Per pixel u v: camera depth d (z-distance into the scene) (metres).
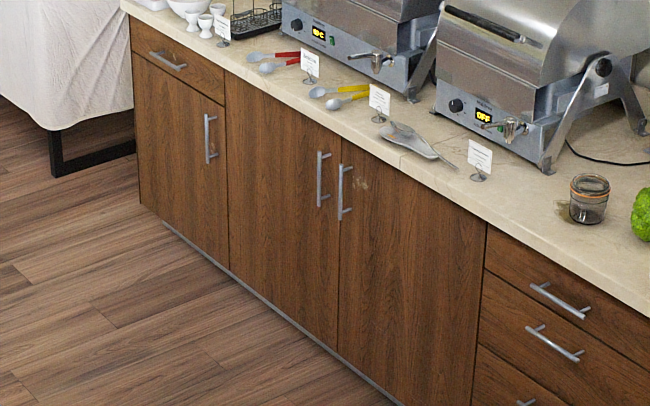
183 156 4.401
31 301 4.435
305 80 3.762
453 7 3.300
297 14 3.950
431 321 3.516
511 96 3.249
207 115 4.112
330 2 3.759
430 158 3.335
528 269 3.126
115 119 5.605
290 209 3.942
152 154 4.584
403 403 3.742
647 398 2.905
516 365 3.268
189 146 4.346
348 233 3.723
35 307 4.403
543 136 3.237
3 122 5.611
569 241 2.995
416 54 3.606
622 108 3.583
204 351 4.170
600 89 3.281
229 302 4.403
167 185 4.559
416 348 3.610
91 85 5.062
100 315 4.355
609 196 3.167
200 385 4.020
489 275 3.256
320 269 3.902
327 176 3.727
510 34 3.150
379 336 3.745
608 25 3.226
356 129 3.505
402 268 3.556
